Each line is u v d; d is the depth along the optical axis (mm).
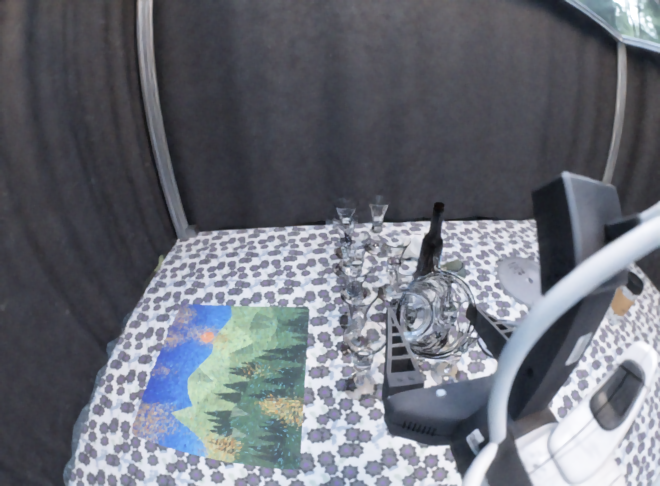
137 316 622
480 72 668
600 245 63
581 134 740
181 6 520
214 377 493
